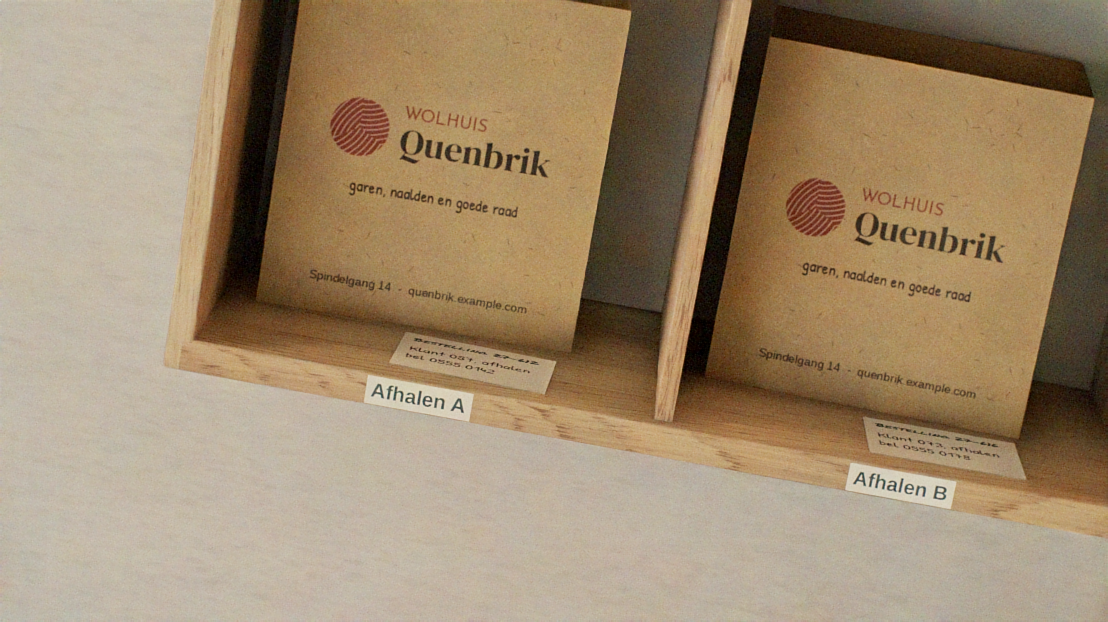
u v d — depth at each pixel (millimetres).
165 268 2252
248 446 2286
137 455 2293
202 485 2297
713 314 2232
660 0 2171
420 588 2310
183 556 2313
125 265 2253
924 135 2038
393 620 2318
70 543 2315
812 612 2299
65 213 2244
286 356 1982
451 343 2068
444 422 2273
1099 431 2138
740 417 2025
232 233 2093
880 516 2276
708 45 2178
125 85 2216
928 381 2082
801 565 2289
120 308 2262
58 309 2265
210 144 1944
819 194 2056
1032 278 2056
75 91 2219
